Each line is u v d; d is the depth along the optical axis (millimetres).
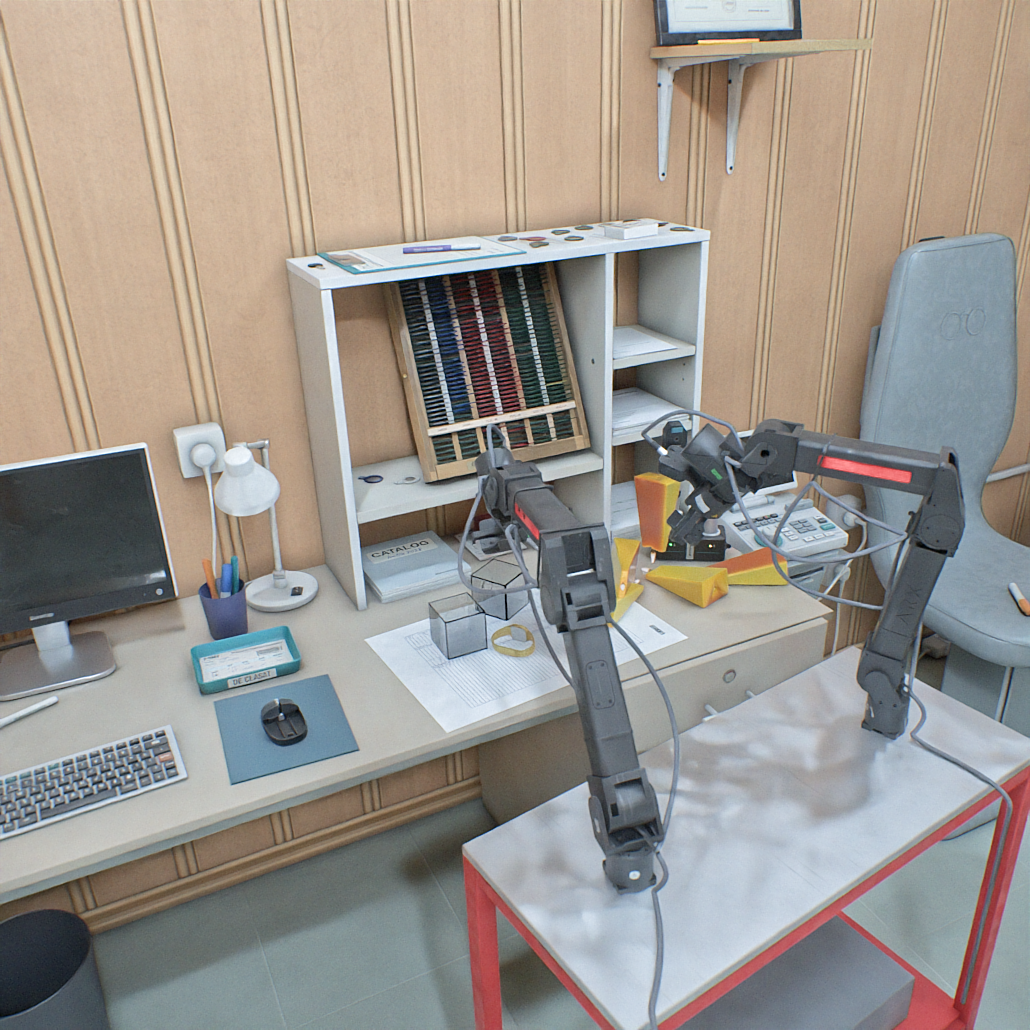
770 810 1334
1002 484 2923
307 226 1737
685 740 1477
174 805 1351
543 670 1618
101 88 1519
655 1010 1060
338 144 1708
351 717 1520
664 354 1909
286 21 1599
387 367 1907
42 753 1466
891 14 2115
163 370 1721
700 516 1484
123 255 1623
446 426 1834
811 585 2252
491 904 1326
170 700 1579
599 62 1863
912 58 2184
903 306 2194
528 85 1818
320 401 1725
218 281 1705
